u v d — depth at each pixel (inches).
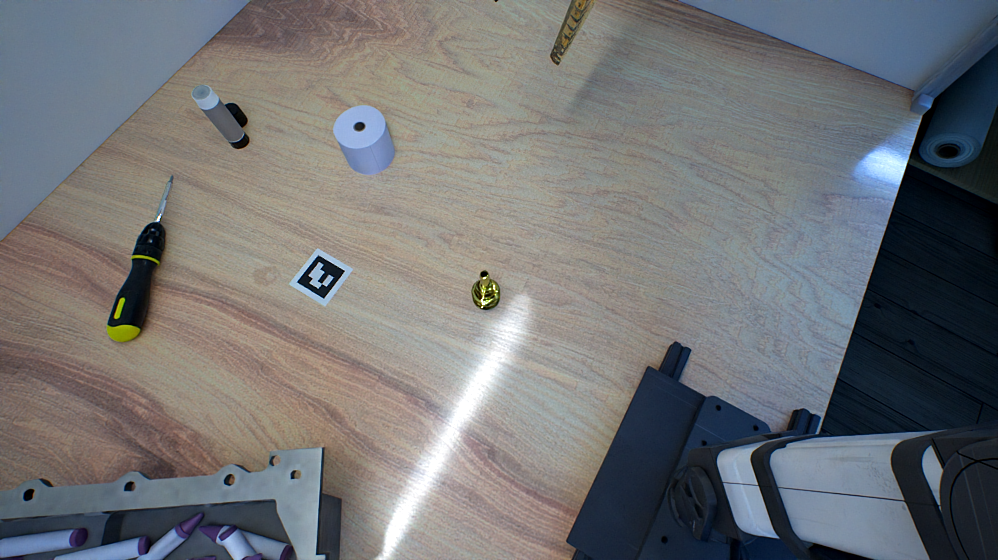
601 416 21.28
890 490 8.29
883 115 26.98
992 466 5.71
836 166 25.81
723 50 28.75
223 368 22.15
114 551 18.09
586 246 24.23
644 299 23.21
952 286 60.27
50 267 24.01
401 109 27.34
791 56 28.55
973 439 6.39
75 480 20.49
